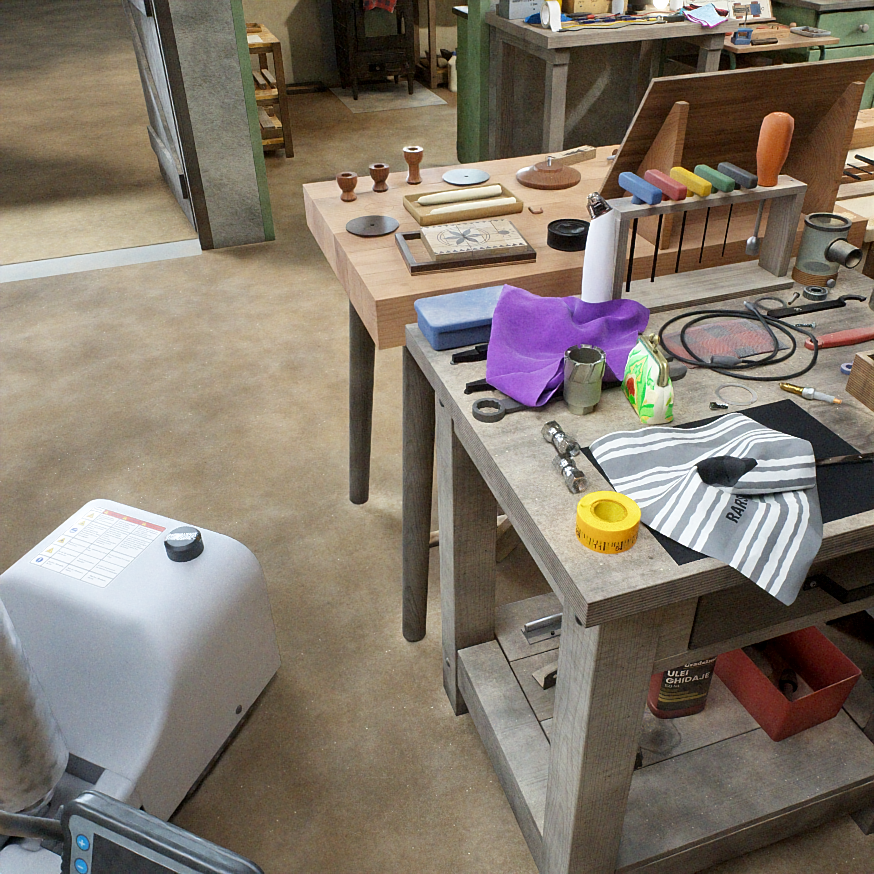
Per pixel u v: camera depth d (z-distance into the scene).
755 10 3.660
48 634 1.482
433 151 4.797
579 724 0.992
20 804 1.218
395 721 1.669
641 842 1.252
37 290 3.362
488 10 3.505
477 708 1.496
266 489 2.284
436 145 4.893
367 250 1.483
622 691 0.958
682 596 0.827
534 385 1.053
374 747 1.622
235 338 2.997
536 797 1.314
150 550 1.559
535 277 1.392
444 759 1.597
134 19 3.842
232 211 3.615
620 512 0.856
